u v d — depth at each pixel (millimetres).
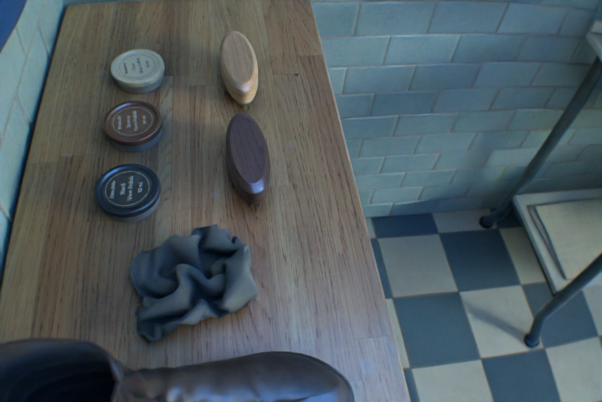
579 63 1100
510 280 1461
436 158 1343
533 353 1333
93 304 521
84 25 791
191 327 513
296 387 431
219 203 604
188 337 507
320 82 741
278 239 579
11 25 451
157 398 356
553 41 1035
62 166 624
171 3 835
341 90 1086
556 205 1348
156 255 537
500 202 1582
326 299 539
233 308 498
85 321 510
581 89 1054
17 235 563
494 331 1366
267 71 749
